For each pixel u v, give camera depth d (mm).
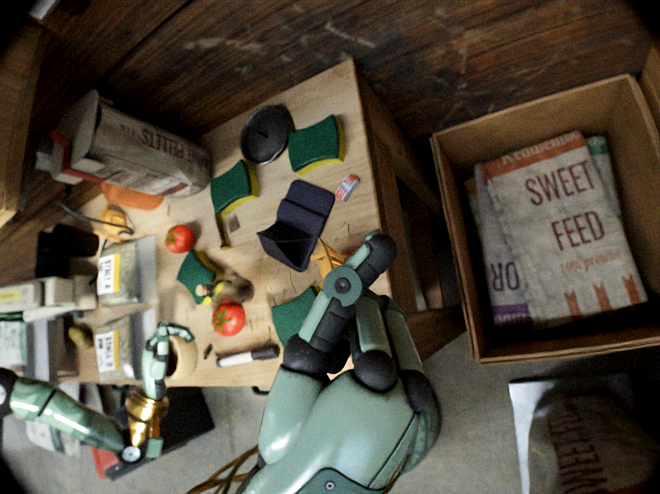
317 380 115
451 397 1218
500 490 1096
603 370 997
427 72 594
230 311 547
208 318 623
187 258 627
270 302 557
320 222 514
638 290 685
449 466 1189
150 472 1990
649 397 806
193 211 675
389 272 473
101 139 459
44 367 846
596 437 600
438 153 773
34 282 732
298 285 535
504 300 838
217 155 659
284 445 108
